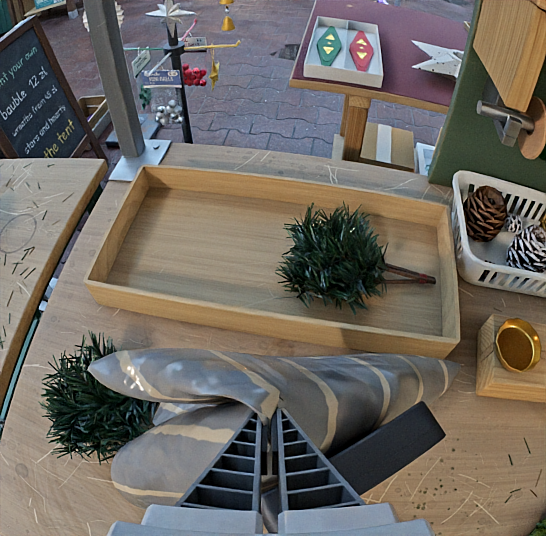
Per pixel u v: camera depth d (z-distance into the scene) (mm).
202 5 3000
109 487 339
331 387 198
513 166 488
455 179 481
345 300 418
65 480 337
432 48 750
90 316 443
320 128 1881
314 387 193
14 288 463
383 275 465
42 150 1342
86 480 340
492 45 300
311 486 105
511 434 360
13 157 1188
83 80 2279
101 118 1865
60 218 527
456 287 411
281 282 428
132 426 357
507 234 505
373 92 701
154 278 464
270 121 1910
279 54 2341
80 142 1561
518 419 368
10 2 2895
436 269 470
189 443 175
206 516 79
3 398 402
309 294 425
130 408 365
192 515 78
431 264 474
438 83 733
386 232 500
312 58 758
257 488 96
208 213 516
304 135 1849
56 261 509
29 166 597
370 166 575
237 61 2285
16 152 1201
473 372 403
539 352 351
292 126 1887
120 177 560
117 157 1790
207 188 531
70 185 563
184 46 977
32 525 302
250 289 456
